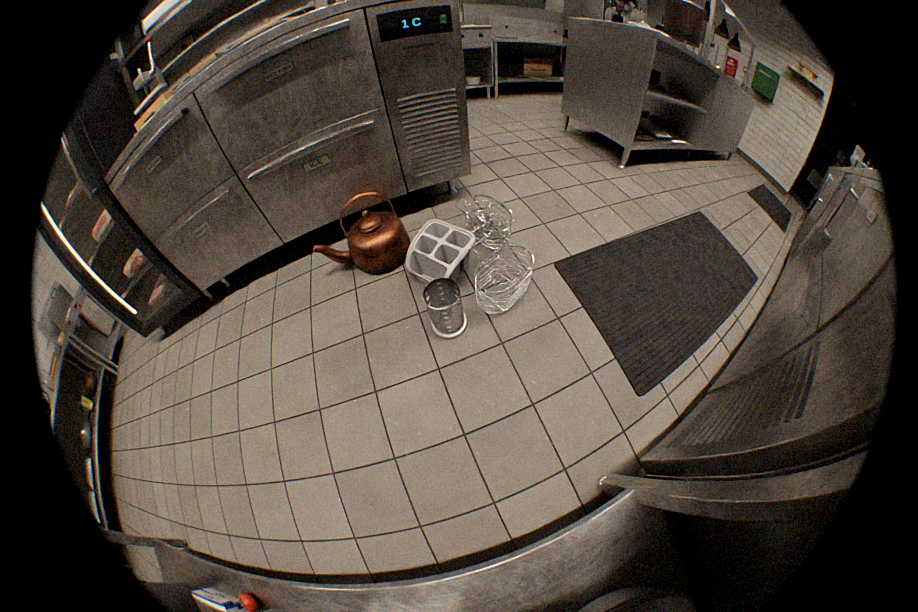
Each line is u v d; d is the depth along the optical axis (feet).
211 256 2.352
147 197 1.206
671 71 3.363
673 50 2.187
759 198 3.936
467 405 2.087
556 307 2.552
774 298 1.577
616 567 0.755
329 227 3.627
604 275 2.714
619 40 2.330
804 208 4.240
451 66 1.993
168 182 1.330
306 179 2.385
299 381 2.267
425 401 2.129
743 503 0.297
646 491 0.928
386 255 2.761
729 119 3.405
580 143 4.791
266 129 1.709
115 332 2.493
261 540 1.218
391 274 2.960
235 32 2.706
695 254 2.809
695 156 4.970
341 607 0.650
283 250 3.469
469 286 2.778
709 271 2.622
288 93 1.549
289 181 2.293
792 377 0.482
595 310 2.476
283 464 1.762
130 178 0.869
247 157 1.806
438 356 2.360
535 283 2.737
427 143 2.688
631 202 3.505
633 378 2.030
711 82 2.536
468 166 3.169
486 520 1.520
